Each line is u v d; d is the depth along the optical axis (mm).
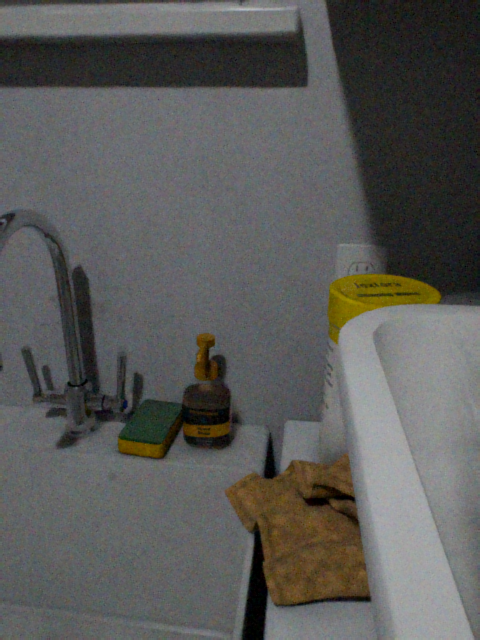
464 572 300
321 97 634
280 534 458
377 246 690
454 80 608
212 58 634
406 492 143
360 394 191
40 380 852
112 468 747
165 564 792
